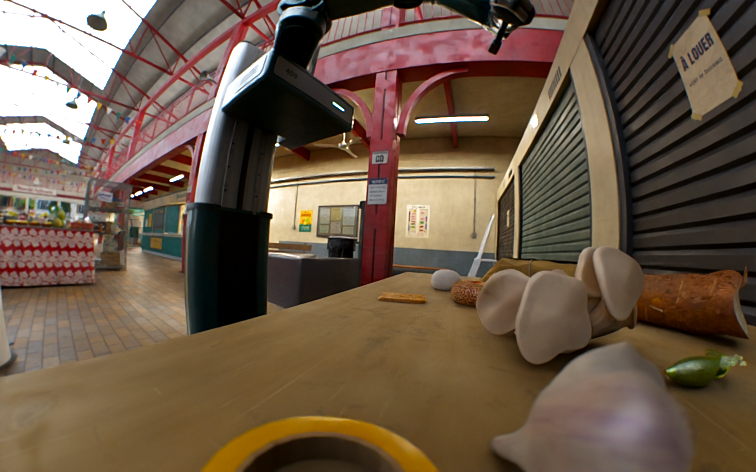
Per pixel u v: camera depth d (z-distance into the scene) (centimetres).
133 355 9.8
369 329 22.5
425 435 8.4
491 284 19.8
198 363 11.5
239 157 51.4
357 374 13.7
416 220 610.7
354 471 6.3
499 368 14.5
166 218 712.7
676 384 7.5
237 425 7.5
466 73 253.8
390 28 278.2
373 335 20.9
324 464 6.5
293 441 6.4
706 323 11.2
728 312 8.6
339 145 487.1
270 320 22.0
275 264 189.2
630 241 74.5
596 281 14.6
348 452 6.7
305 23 32.5
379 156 277.0
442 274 49.3
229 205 50.7
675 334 14.9
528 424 5.6
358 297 37.4
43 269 133.9
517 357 16.1
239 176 52.1
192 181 431.8
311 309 27.9
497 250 524.4
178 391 8.4
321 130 57.6
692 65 25.1
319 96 46.4
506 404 10.3
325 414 9.5
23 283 103.7
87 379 5.9
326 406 10.1
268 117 49.4
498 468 6.2
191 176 435.1
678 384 7.4
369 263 279.8
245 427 7.5
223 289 49.9
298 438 6.5
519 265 46.7
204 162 45.5
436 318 27.6
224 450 5.1
